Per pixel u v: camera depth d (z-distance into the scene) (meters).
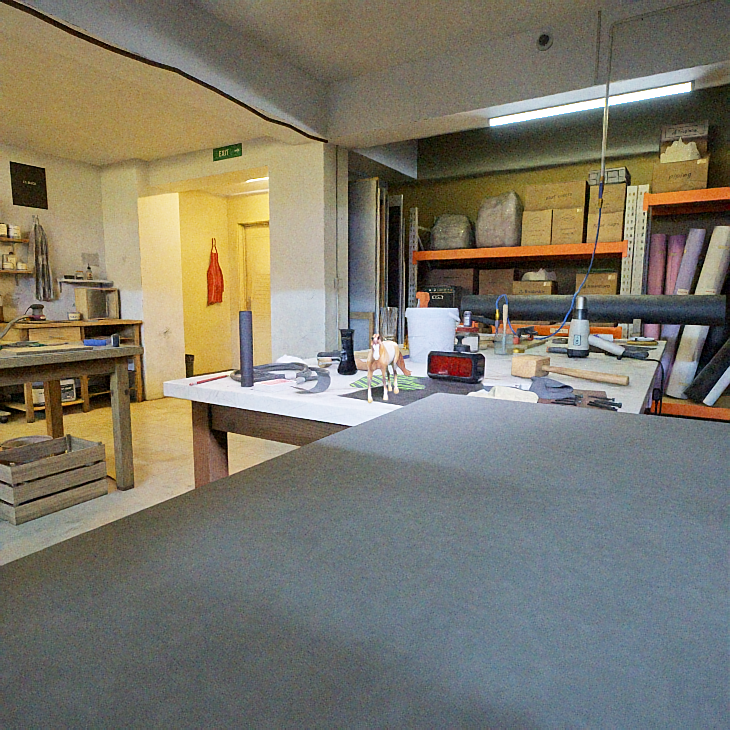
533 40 3.118
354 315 4.467
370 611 0.254
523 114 3.372
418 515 0.367
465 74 3.357
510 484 0.429
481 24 3.056
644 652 0.225
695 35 2.699
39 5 2.199
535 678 0.210
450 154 5.106
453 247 4.637
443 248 4.704
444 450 0.524
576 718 0.190
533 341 2.551
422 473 0.455
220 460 1.441
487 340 2.491
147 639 0.233
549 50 3.077
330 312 4.230
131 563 0.299
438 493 0.408
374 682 0.207
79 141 4.462
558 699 0.199
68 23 2.312
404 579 0.283
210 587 0.275
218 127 4.080
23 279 4.759
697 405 3.726
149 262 5.194
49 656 0.222
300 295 4.275
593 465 0.478
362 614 0.252
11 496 2.387
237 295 6.842
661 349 2.355
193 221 6.345
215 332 6.772
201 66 2.933
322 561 0.302
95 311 5.366
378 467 0.470
